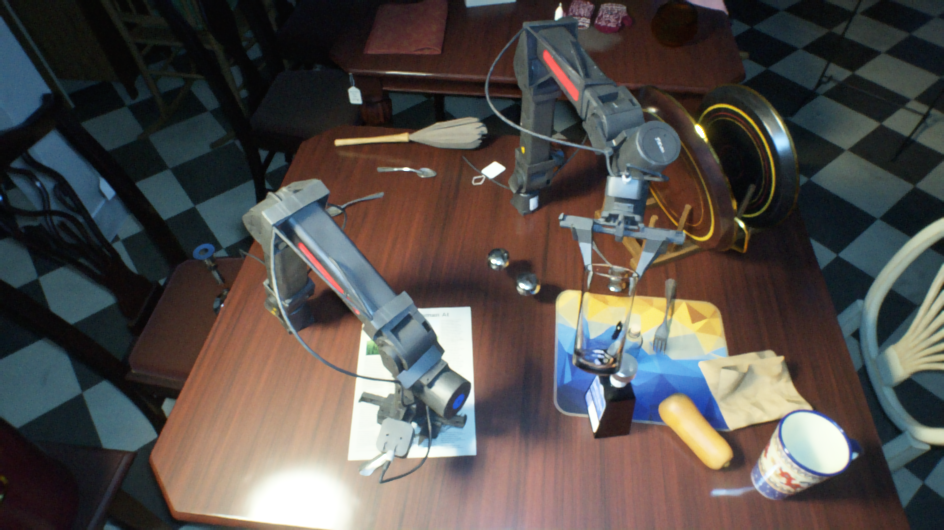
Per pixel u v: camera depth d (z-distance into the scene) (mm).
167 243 1562
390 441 811
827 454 831
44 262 2228
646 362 1054
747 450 948
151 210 1505
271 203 786
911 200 2382
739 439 960
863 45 3153
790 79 2954
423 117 2789
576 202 1324
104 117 2823
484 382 1034
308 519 888
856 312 1335
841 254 2200
